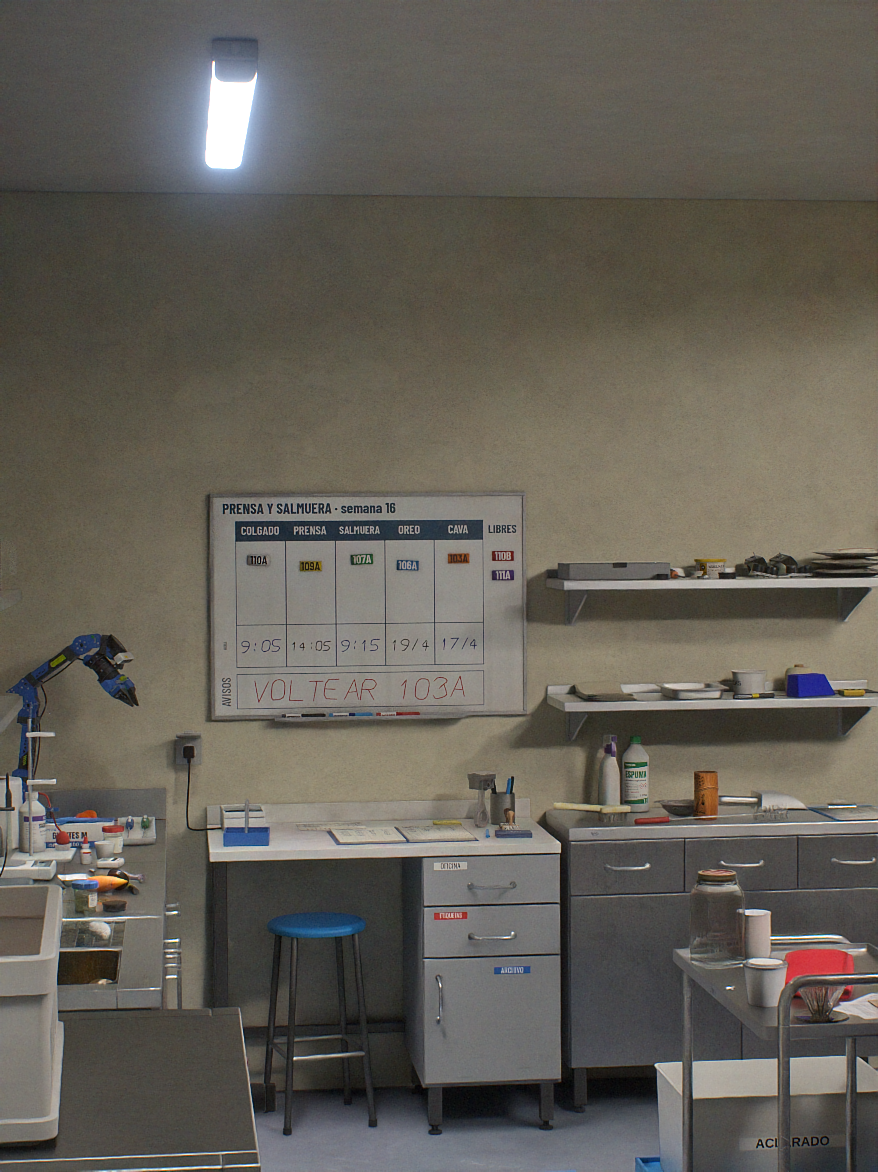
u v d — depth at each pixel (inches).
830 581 274.97
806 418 287.32
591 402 283.77
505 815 273.70
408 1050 276.88
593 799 285.33
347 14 179.99
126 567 277.13
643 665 285.62
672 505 285.47
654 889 269.45
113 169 257.96
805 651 288.22
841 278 287.35
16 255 274.34
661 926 269.70
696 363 285.31
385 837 263.85
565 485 283.67
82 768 277.19
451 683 281.93
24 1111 75.96
